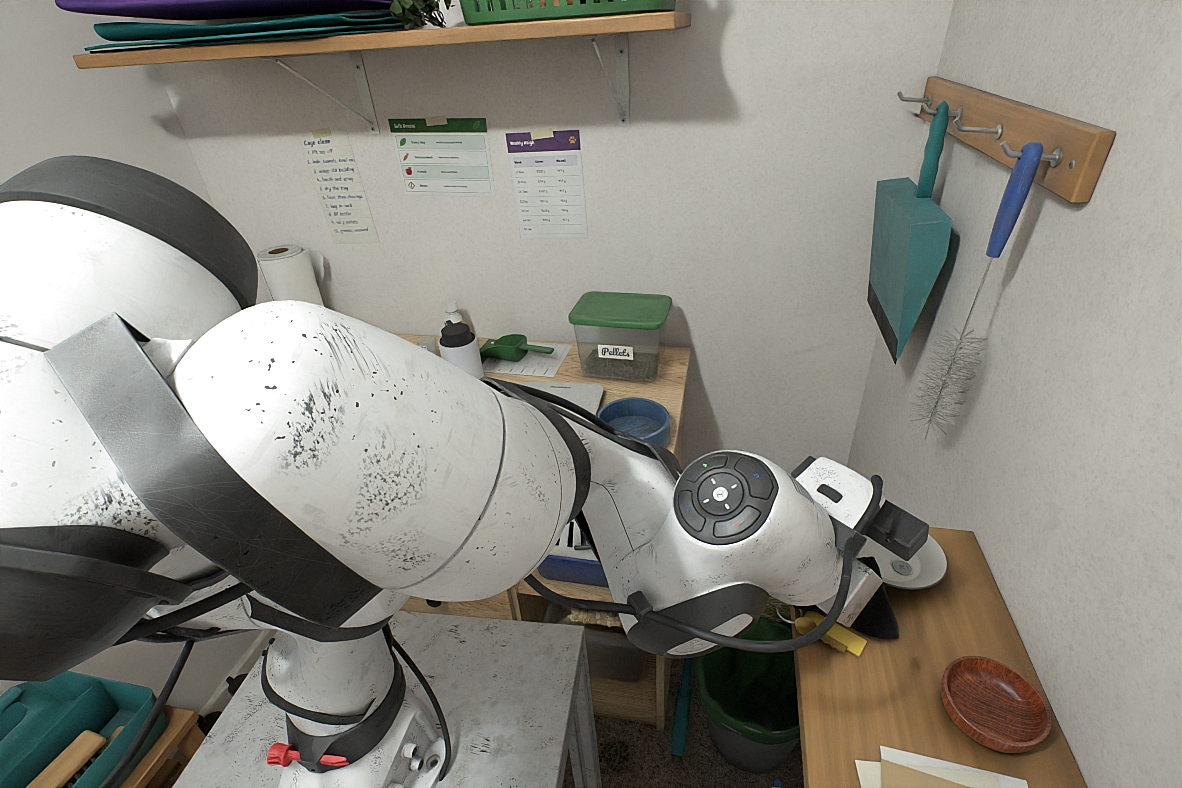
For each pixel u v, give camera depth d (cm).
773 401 133.1
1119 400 46.1
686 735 134.4
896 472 100.7
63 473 19.1
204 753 71.2
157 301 23.0
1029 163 54.1
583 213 118.3
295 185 128.7
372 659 57.9
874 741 50.3
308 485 20.1
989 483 66.7
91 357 19.9
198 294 24.7
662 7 77.3
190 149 129.2
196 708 140.5
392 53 109.4
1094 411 49.0
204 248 25.2
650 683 142.2
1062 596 51.7
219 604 27.4
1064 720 50.3
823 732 51.2
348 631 49.8
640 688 141.3
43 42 100.7
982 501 68.1
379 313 142.9
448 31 80.1
